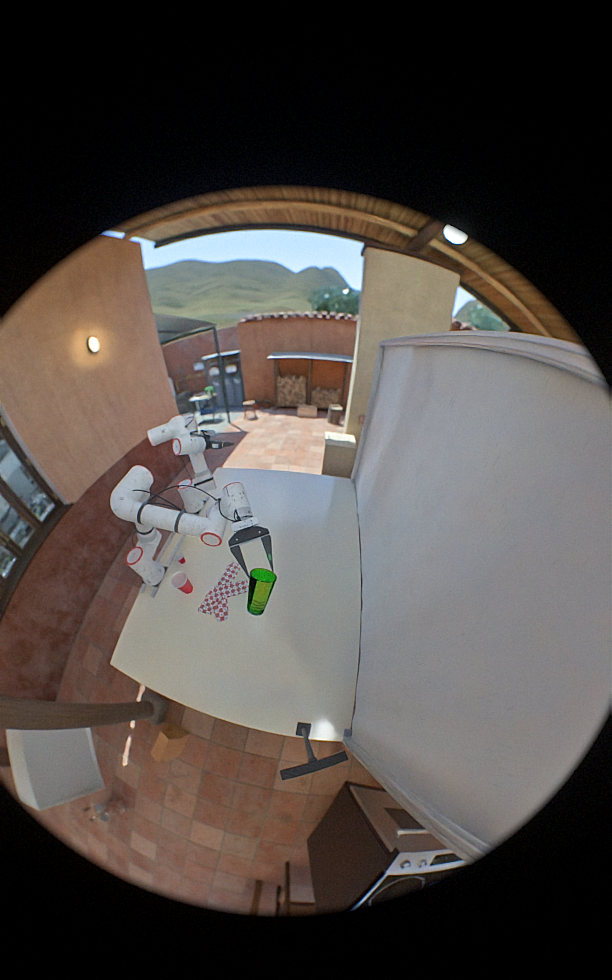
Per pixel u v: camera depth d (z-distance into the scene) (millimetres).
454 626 286
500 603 188
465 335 151
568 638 63
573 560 75
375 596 768
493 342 100
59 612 1236
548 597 105
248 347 3821
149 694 1148
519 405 122
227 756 979
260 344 3729
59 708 377
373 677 584
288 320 3075
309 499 1390
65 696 1005
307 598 963
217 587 996
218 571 1062
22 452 709
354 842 290
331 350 3618
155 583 976
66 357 637
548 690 64
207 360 4537
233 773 894
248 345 3770
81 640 1407
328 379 4344
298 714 653
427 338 280
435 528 407
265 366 4286
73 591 1433
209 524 646
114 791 567
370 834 288
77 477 1324
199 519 640
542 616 109
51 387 671
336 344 3446
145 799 610
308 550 1131
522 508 157
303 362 4051
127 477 588
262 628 880
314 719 637
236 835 525
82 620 1534
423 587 429
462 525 305
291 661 789
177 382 5186
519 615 147
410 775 208
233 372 4902
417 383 440
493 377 152
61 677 1108
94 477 1540
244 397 5199
